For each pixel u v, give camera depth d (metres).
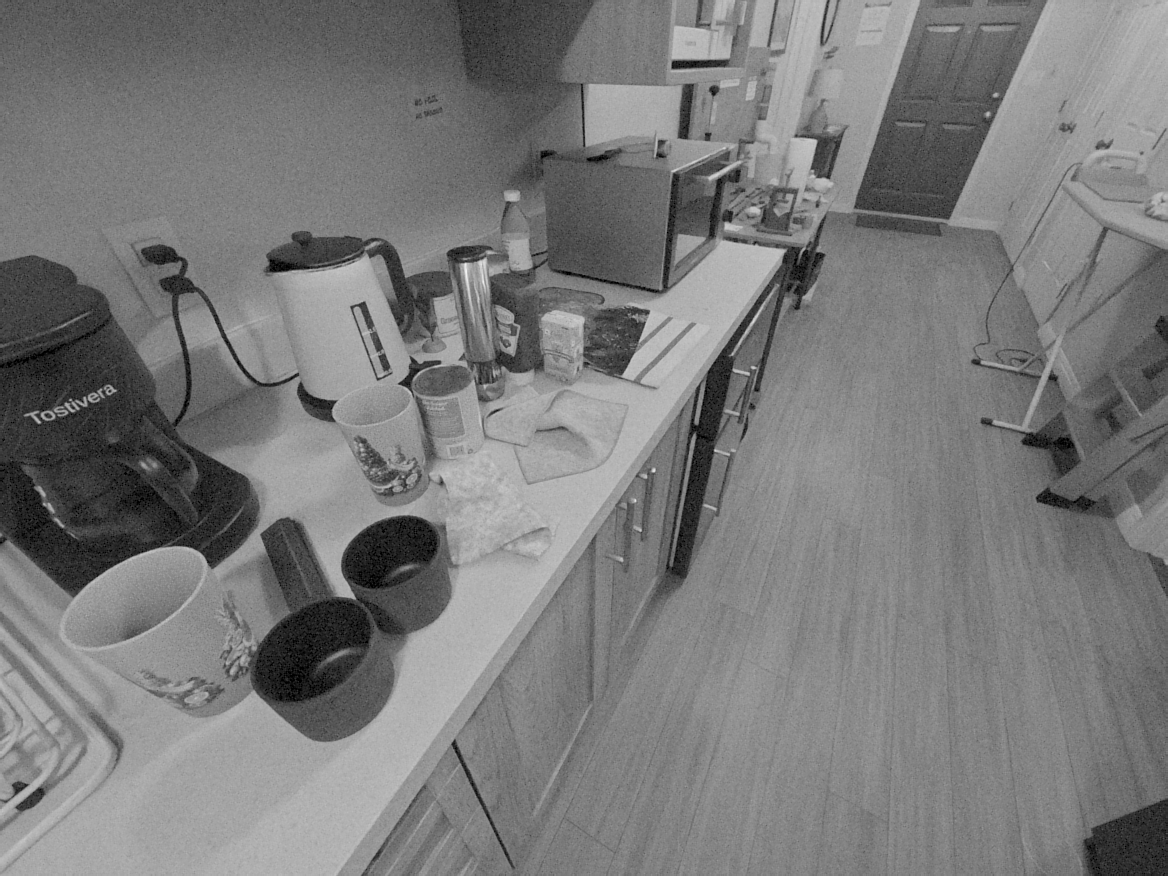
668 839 1.022
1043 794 1.089
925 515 1.752
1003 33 3.981
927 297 3.356
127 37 0.534
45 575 0.485
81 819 0.331
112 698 0.393
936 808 1.067
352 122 0.782
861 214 5.131
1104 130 3.004
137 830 0.326
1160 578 1.541
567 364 0.746
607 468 0.616
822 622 1.417
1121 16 3.367
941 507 1.784
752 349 1.202
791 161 2.229
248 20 0.623
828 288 3.474
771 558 1.597
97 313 0.378
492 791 0.648
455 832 0.574
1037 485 1.880
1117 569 1.572
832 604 1.464
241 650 0.378
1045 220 3.453
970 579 1.538
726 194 1.223
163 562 0.362
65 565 0.452
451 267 0.610
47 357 0.349
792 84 3.897
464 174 1.025
